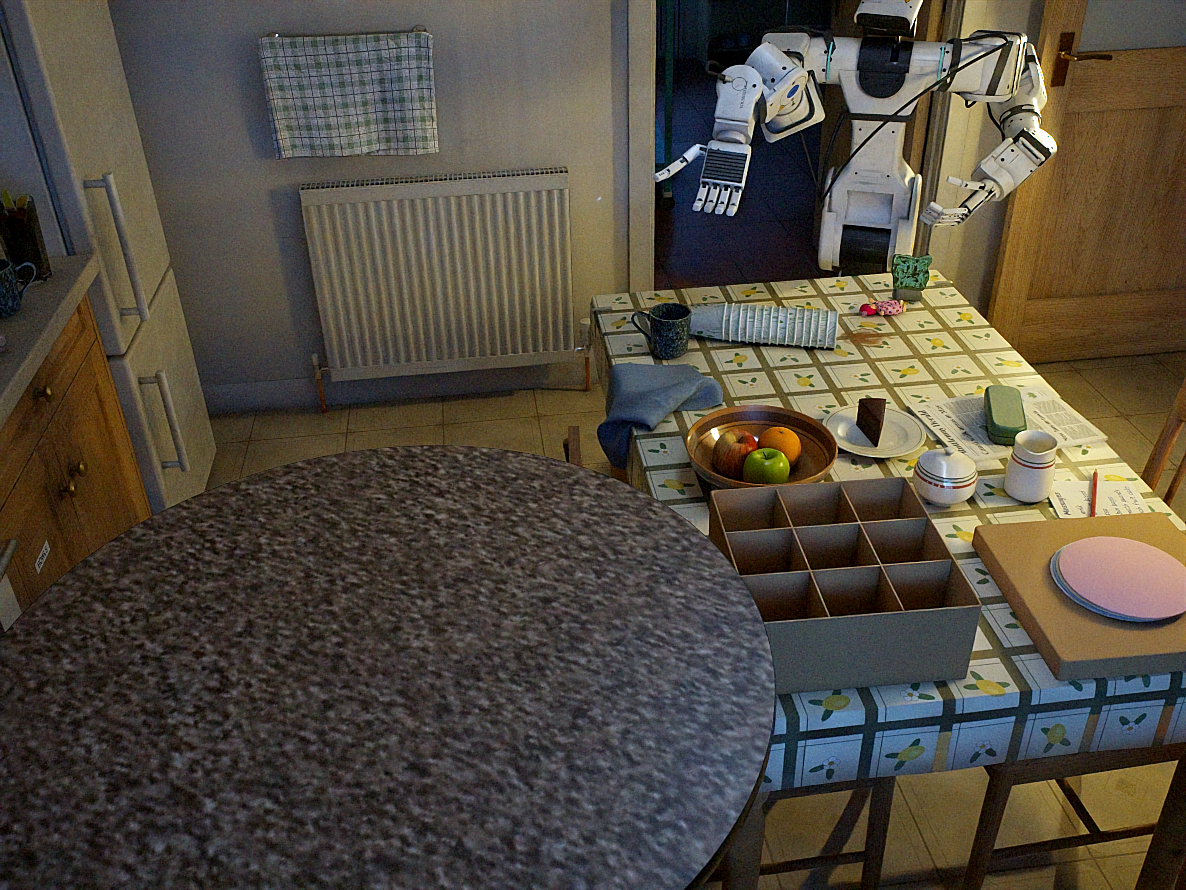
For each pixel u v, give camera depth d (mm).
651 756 951
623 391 2121
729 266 4479
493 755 956
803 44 2438
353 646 1077
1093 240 3513
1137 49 3190
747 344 2283
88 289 2434
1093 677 1453
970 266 3655
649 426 2004
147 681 1043
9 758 966
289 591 1149
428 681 1034
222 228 3268
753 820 1557
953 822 2170
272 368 3529
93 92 2465
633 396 2083
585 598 1129
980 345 2251
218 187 3202
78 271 2275
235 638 1090
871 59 2438
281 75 2977
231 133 3126
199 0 2934
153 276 2803
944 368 2173
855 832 2155
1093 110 3266
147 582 1167
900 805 2207
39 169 2286
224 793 928
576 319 3574
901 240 2654
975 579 1630
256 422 3524
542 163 3287
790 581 1469
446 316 3405
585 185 3340
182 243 3276
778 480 1779
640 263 3481
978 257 3641
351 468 1343
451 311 3393
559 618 1104
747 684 1021
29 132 2246
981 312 3754
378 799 919
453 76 3121
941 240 3573
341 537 1226
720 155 1992
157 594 1150
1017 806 2198
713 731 974
